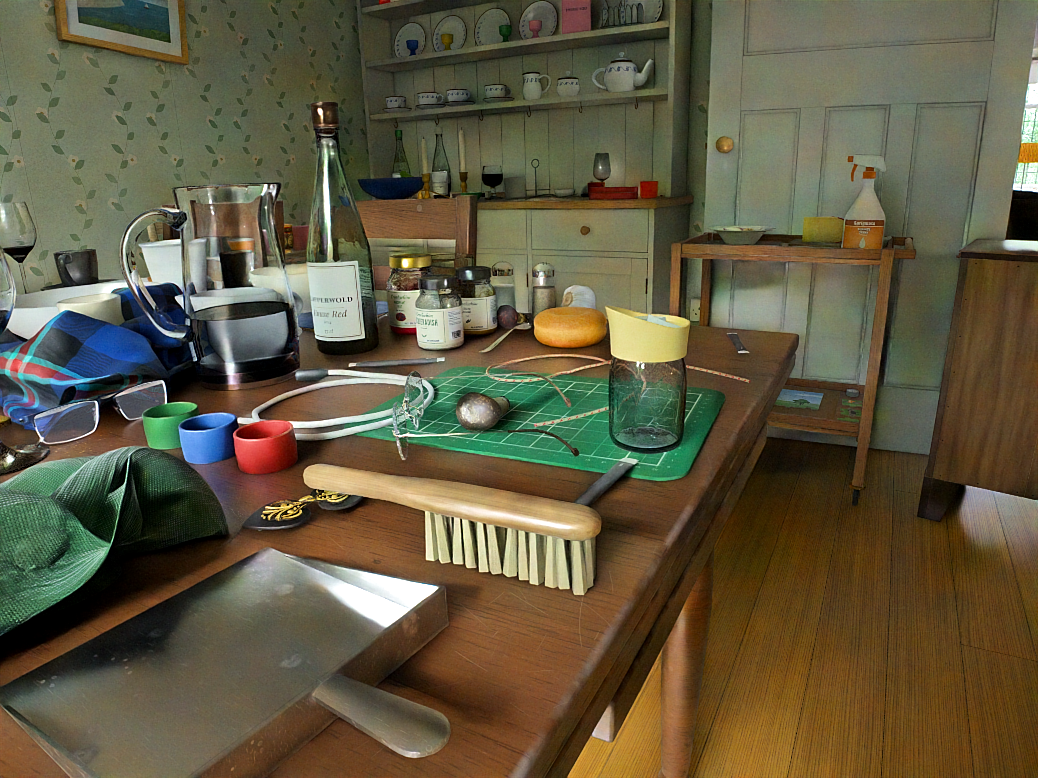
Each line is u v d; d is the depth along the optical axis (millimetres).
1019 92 1911
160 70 2145
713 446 529
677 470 480
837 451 2387
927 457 2308
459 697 279
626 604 338
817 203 2224
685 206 2472
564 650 306
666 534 402
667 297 2404
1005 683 1268
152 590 359
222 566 381
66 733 260
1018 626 1428
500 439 548
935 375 2239
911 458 2305
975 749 1123
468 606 340
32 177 1854
